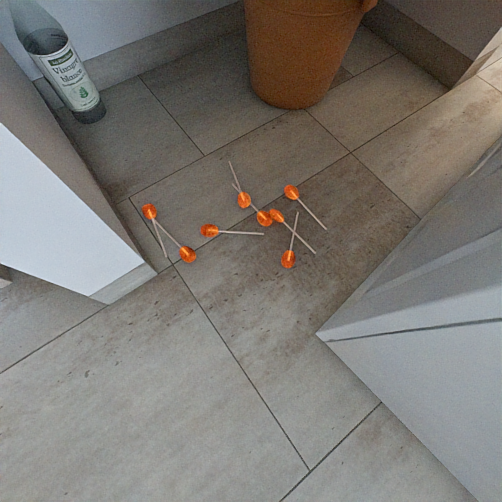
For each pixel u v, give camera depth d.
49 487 0.403
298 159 0.637
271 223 0.573
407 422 0.420
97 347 0.474
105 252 0.367
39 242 0.283
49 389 0.449
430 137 0.674
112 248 0.370
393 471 0.422
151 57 0.712
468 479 0.379
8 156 0.200
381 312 0.271
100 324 0.489
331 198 0.600
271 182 0.611
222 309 0.505
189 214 0.575
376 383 0.410
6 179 0.212
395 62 0.774
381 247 0.560
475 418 0.253
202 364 0.469
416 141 0.668
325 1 0.456
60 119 0.661
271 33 0.528
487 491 0.353
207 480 0.411
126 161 0.621
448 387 0.253
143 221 0.566
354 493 0.410
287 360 0.476
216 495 0.404
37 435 0.425
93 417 0.436
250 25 0.559
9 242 0.260
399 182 0.622
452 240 0.276
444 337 0.208
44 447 0.420
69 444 0.422
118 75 0.698
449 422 0.303
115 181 0.600
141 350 0.475
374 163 0.639
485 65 0.779
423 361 0.257
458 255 0.241
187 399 0.449
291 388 0.460
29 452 0.417
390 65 0.769
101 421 0.434
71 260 0.337
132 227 0.560
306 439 0.433
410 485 0.416
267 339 0.488
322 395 0.457
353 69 0.758
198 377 0.462
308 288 0.524
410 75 0.756
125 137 0.646
